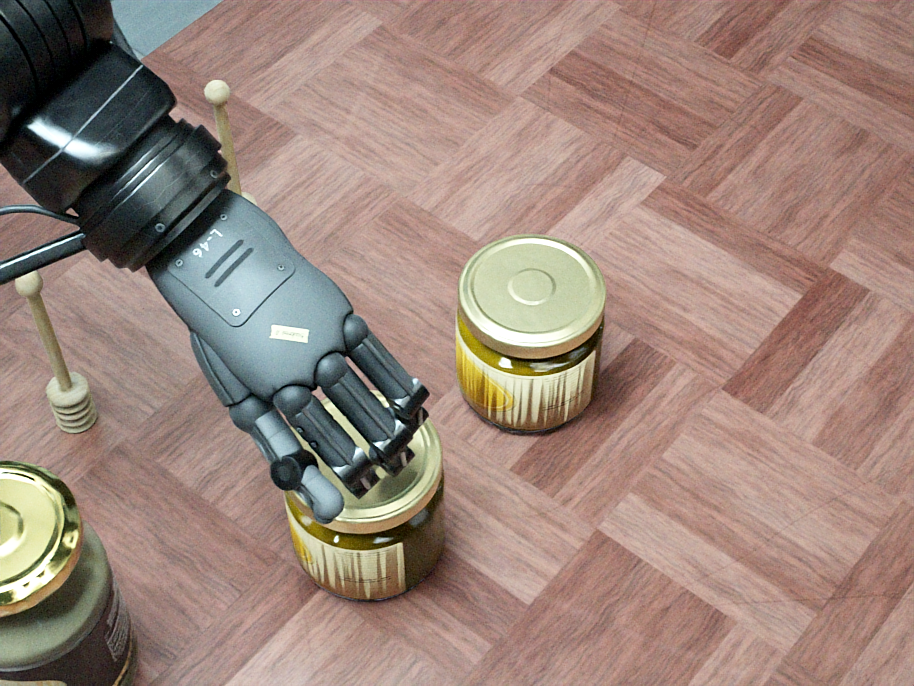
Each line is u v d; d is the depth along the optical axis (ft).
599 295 2.339
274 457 1.947
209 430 2.485
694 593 2.297
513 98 2.954
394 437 1.969
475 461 2.445
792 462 2.439
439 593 2.301
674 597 2.293
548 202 2.786
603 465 2.439
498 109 2.936
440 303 2.643
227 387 1.938
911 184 2.810
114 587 2.044
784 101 2.946
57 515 1.908
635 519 2.377
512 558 2.337
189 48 3.051
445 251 2.716
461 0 3.133
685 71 2.999
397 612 2.281
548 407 2.406
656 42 3.051
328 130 2.904
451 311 2.633
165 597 2.298
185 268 1.920
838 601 2.286
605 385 2.535
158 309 2.640
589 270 2.364
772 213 2.767
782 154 2.858
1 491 1.930
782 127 2.902
